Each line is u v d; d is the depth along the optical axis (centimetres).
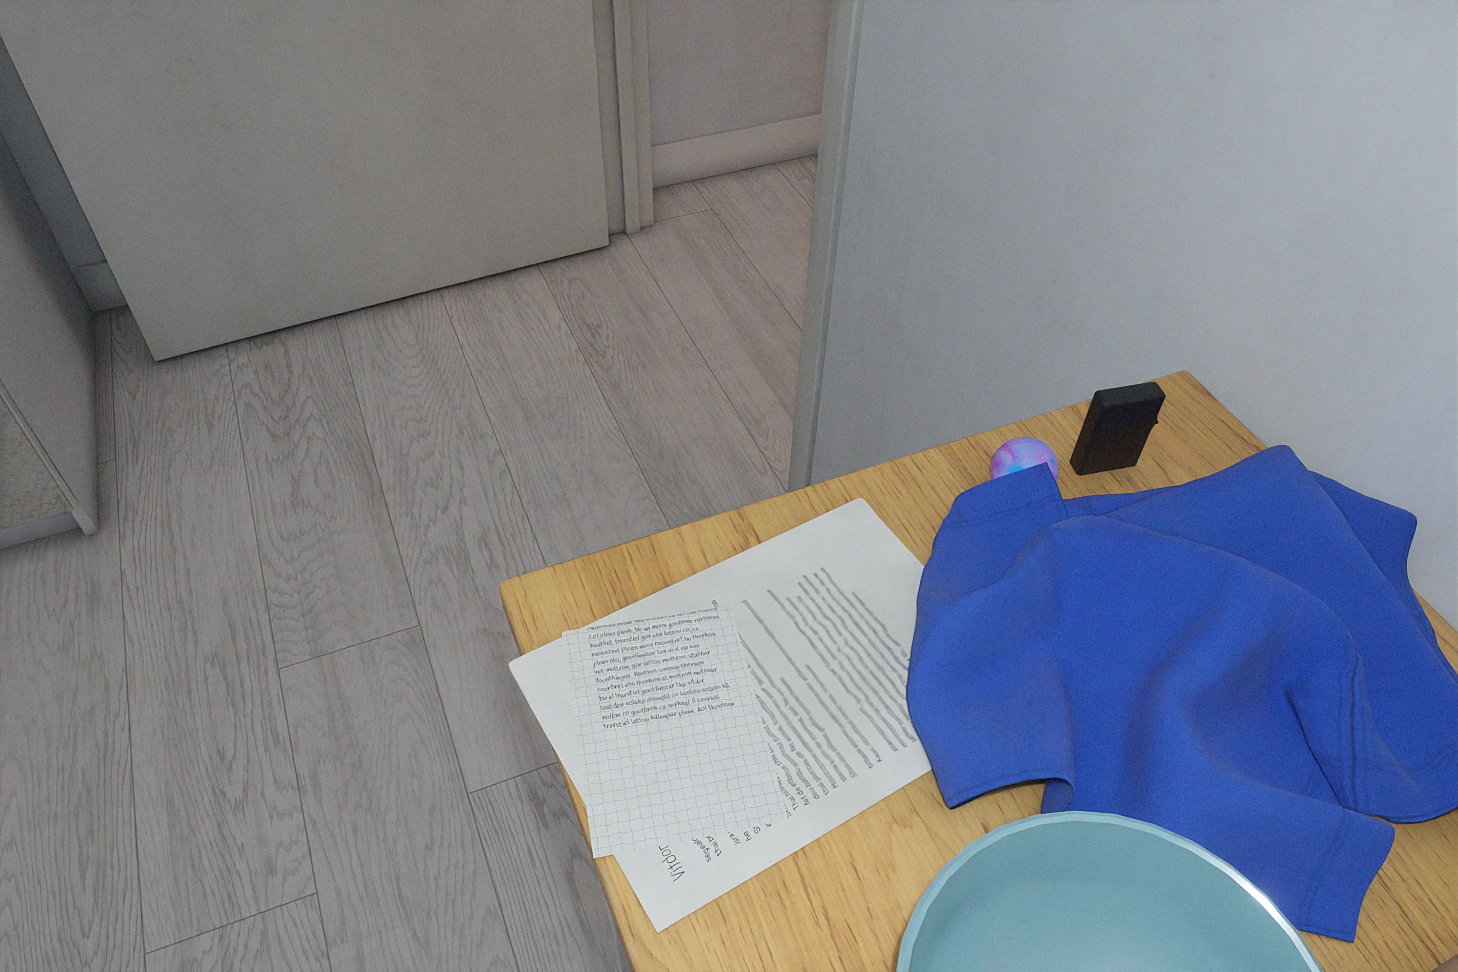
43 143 168.3
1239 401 65.1
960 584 52.6
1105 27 66.5
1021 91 76.2
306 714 136.0
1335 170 54.1
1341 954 42.0
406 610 147.4
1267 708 49.0
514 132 180.5
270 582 150.2
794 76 216.6
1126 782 45.8
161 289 172.1
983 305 89.0
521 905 120.1
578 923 118.8
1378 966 41.7
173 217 164.9
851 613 53.0
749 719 48.8
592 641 51.5
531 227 195.0
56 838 123.8
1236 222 61.3
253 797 128.1
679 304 194.7
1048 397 84.0
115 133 152.6
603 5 176.2
